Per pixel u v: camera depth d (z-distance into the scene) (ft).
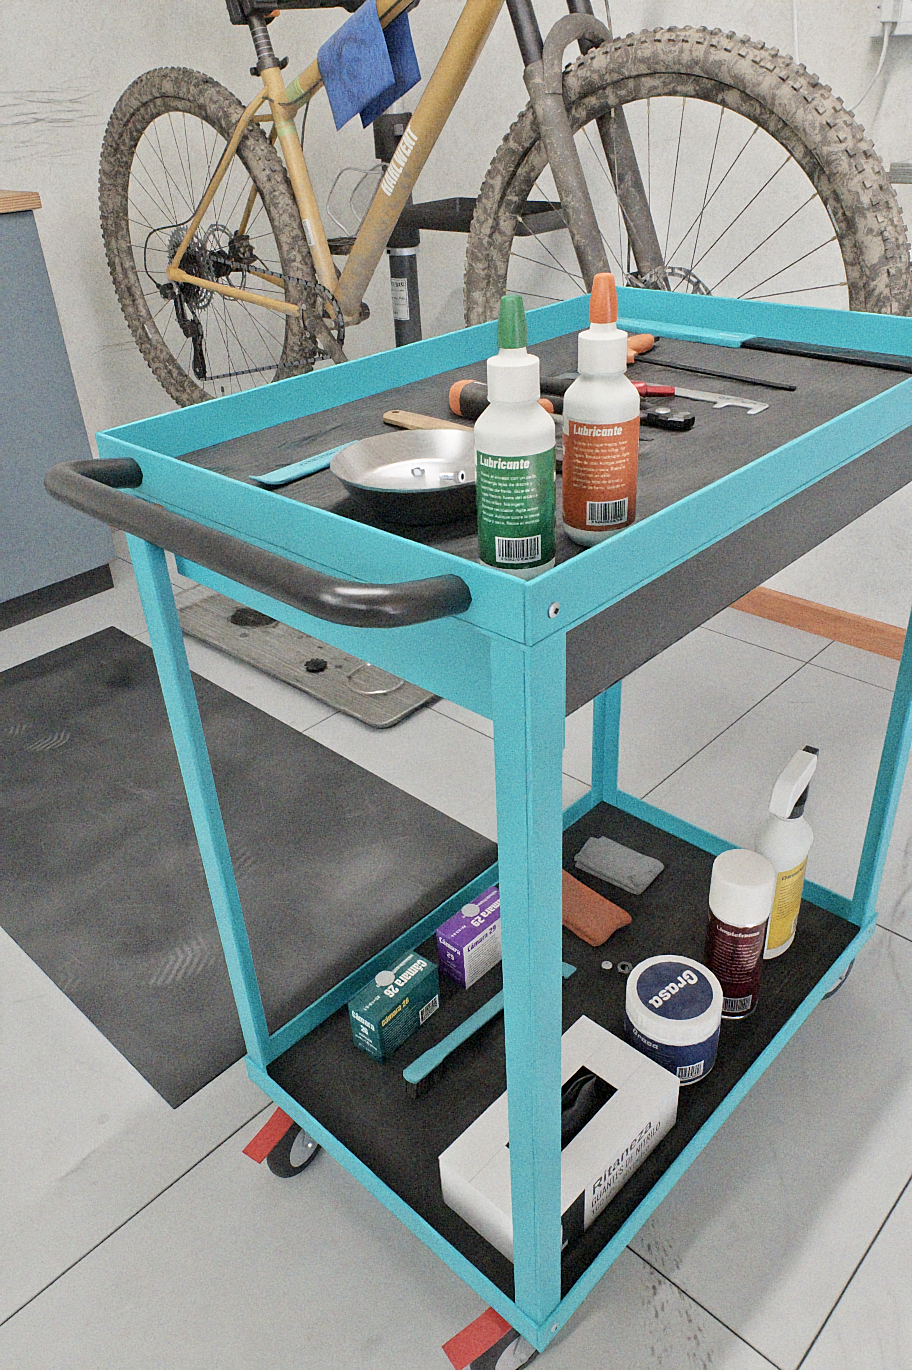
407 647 2.109
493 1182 3.013
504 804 1.917
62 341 7.144
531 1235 2.597
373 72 5.206
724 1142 3.794
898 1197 3.584
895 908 4.781
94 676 7.023
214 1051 4.245
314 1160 3.813
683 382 2.965
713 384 2.932
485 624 1.722
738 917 3.499
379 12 5.087
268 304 6.452
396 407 2.888
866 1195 3.592
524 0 4.321
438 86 4.990
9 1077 4.203
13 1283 3.472
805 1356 3.162
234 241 6.942
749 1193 3.619
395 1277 3.427
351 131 8.208
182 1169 3.807
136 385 9.197
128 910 5.001
